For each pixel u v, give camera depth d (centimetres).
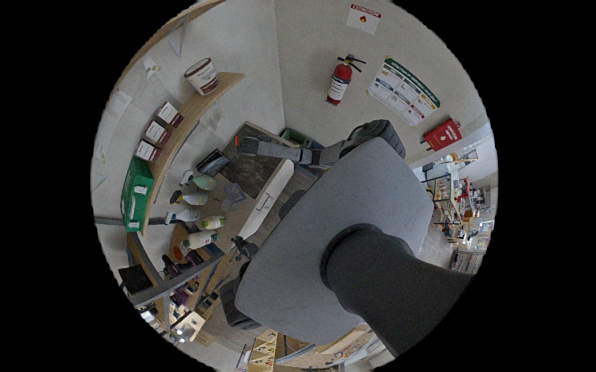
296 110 111.5
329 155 38.3
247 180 69.8
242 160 72.5
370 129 18.5
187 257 45.5
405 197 10.4
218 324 90.0
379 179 10.8
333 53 42.0
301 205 10.3
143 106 14.3
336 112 86.6
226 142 76.5
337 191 10.5
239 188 66.3
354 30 22.2
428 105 30.5
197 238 42.9
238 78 33.9
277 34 39.4
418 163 67.9
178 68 18.2
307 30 32.3
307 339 6.3
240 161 72.3
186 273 30.6
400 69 27.6
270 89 80.5
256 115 88.6
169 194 47.1
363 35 22.7
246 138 38.0
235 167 71.4
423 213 9.9
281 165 72.0
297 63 59.6
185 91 29.0
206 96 31.9
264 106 89.7
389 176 10.8
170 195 48.1
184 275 28.7
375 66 36.0
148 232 33.5
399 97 42.1
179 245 54.0
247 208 66.4
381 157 11.3
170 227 53.3
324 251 9.2
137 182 17.2
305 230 9.7
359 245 6.8
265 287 8.4
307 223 9.9
